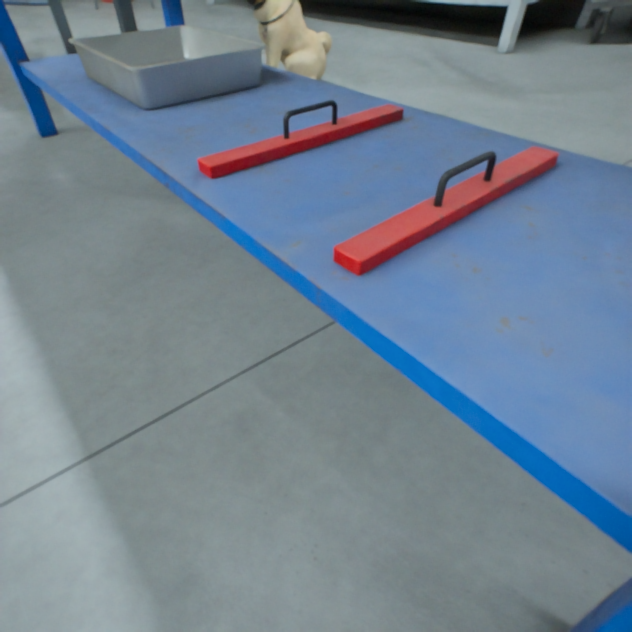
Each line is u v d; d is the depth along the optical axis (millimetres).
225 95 978
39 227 960
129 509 480
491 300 417
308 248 497
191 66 906
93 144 1340
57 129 1455
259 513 472
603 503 275
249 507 477
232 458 521
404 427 547
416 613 400
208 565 435
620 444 299
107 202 1043
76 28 3029
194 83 929
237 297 756
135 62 1192
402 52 2203
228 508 477
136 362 645
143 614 406
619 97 1509
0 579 435
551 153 626
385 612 401
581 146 1213
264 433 546
